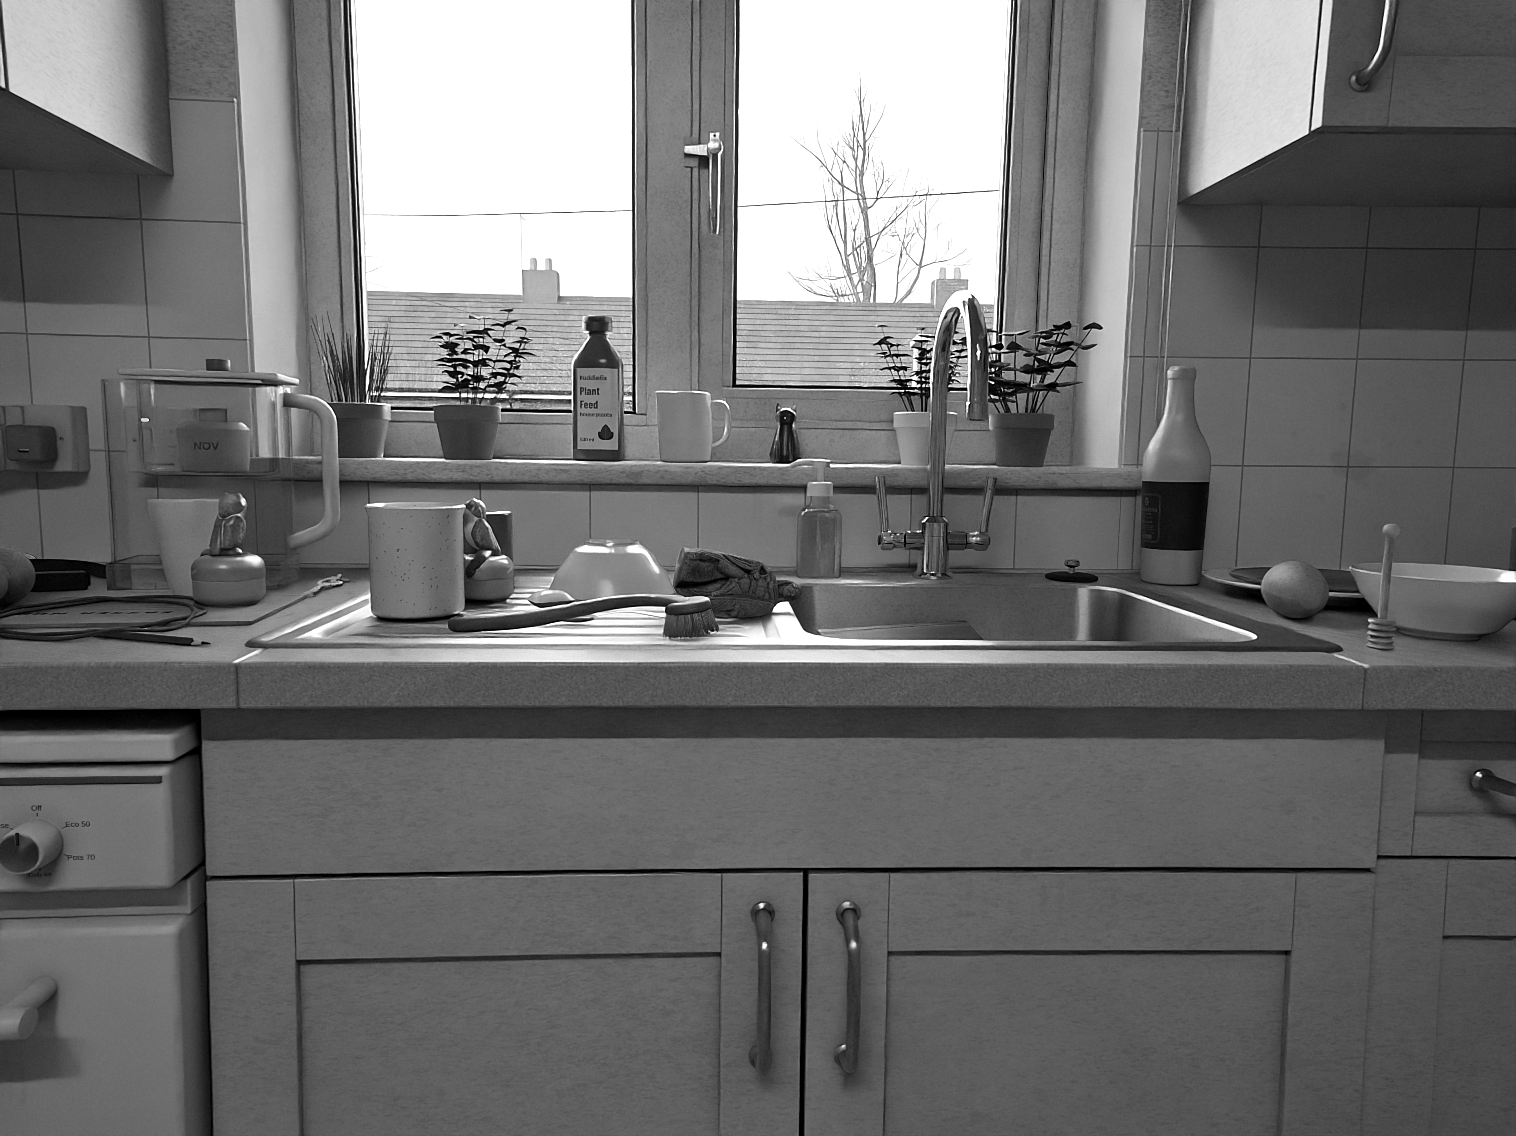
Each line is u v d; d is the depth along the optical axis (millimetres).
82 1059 806
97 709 773
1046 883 864
